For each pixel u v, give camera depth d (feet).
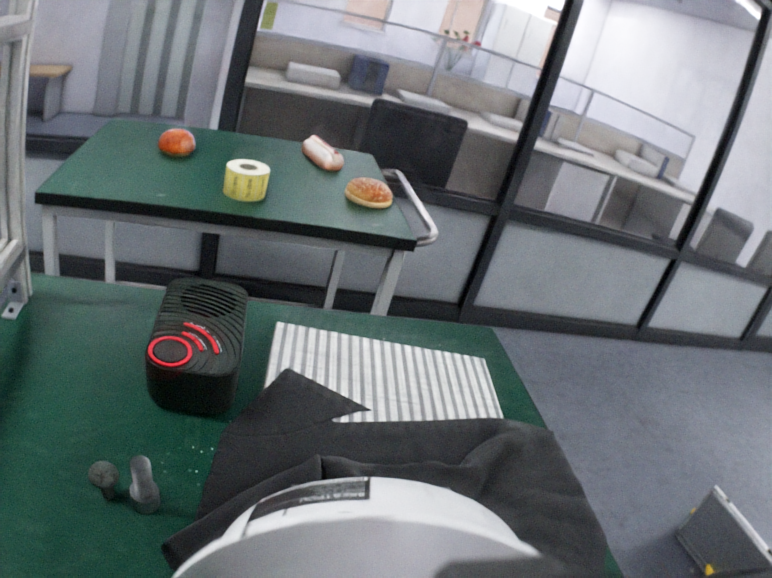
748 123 13.528
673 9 16.418
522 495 1.901
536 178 11.195
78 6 10.511
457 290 7.883
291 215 3.519
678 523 5.357
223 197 3.489
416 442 2.021
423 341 2.664
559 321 8.551
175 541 1.320
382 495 0.332
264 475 1.678
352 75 9.817
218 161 4.061
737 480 6.311
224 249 6.734
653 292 8.840
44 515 1.227
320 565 0.168
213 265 6.741
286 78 9.073
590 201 10.892
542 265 7.949
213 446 1.729
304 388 2.113
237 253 6.808
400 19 19.897
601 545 1.747
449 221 7.196
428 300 7.842
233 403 1.939
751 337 10.394
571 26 5.769
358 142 10.372
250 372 2.117
